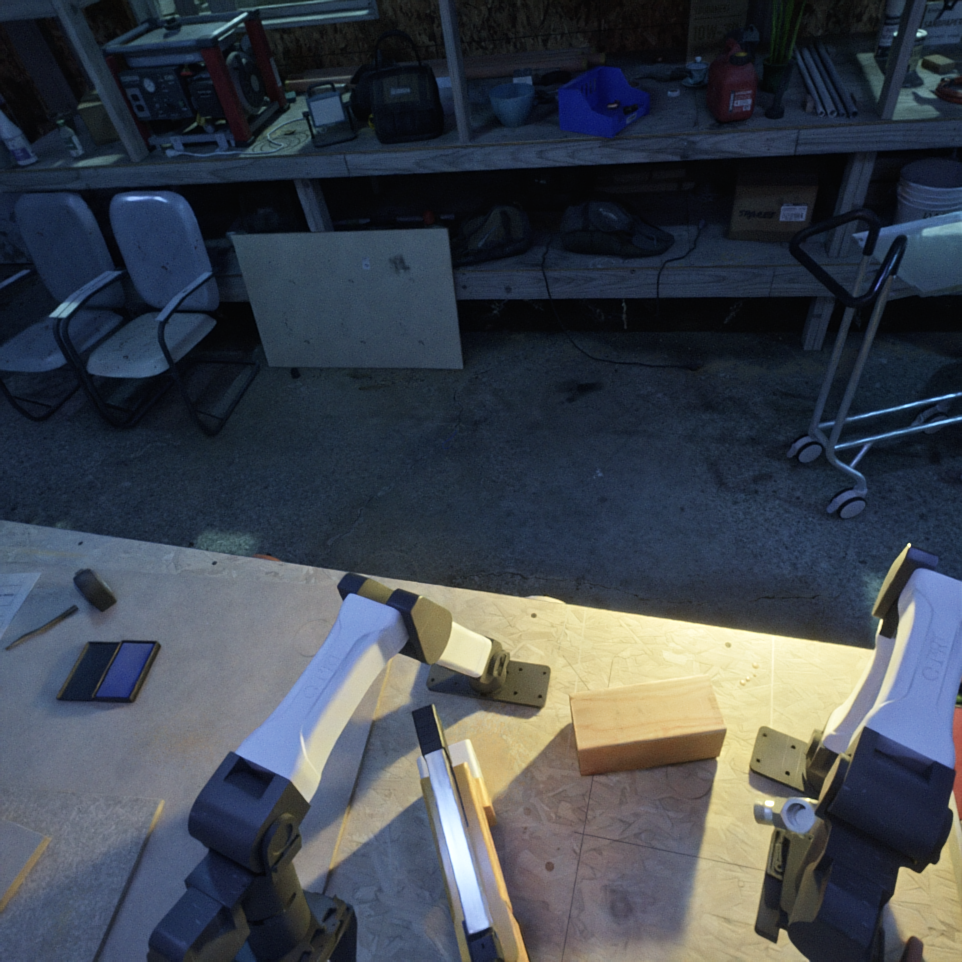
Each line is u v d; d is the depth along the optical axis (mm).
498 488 2678
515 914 852
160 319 2702
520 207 2933
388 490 2742
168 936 498
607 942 820
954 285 1714
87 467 3062
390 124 2577
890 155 3068
